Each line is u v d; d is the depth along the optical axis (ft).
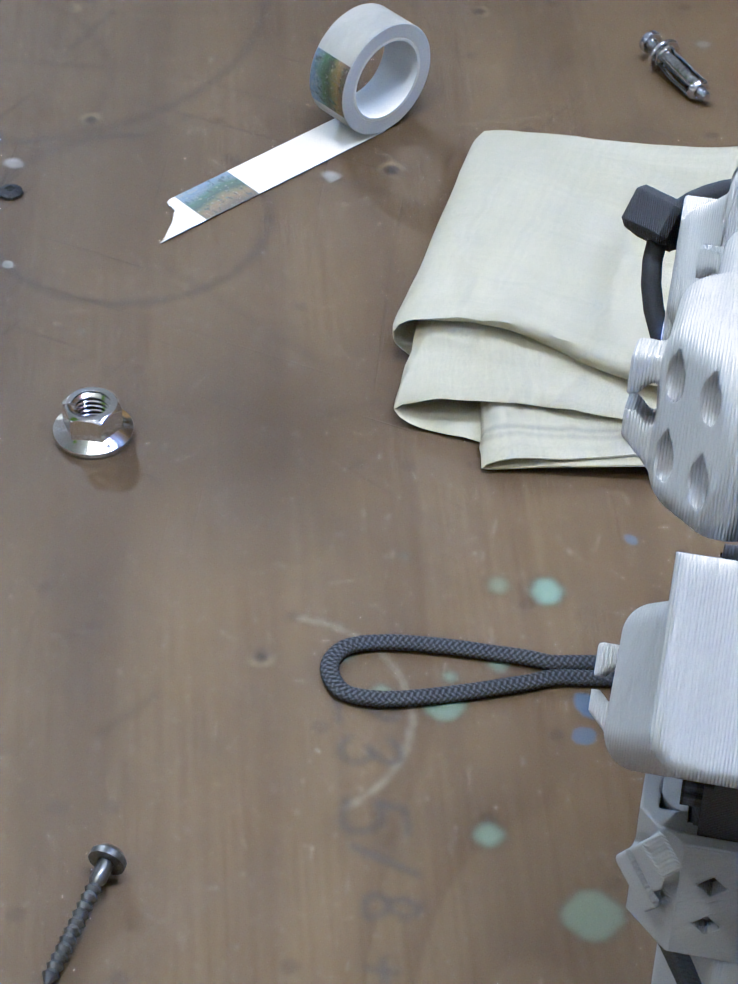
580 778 1.847
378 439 2.126
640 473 2.101
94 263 2.300
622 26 2.625
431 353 2.151
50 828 1.801
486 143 2.341
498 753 1.863
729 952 1.350
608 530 2.048
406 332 2.206
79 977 1.704
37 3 2.634
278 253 2.320
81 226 2.344
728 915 1.330
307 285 2.284
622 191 2.284
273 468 2.096
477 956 1.724
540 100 2.520
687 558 0.888
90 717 1.880
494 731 1.880
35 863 1.777
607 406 2.119
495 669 1.927
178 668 1.921
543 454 2.089
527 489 2.083
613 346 2.126
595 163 2.303
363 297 2.273
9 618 1.958
